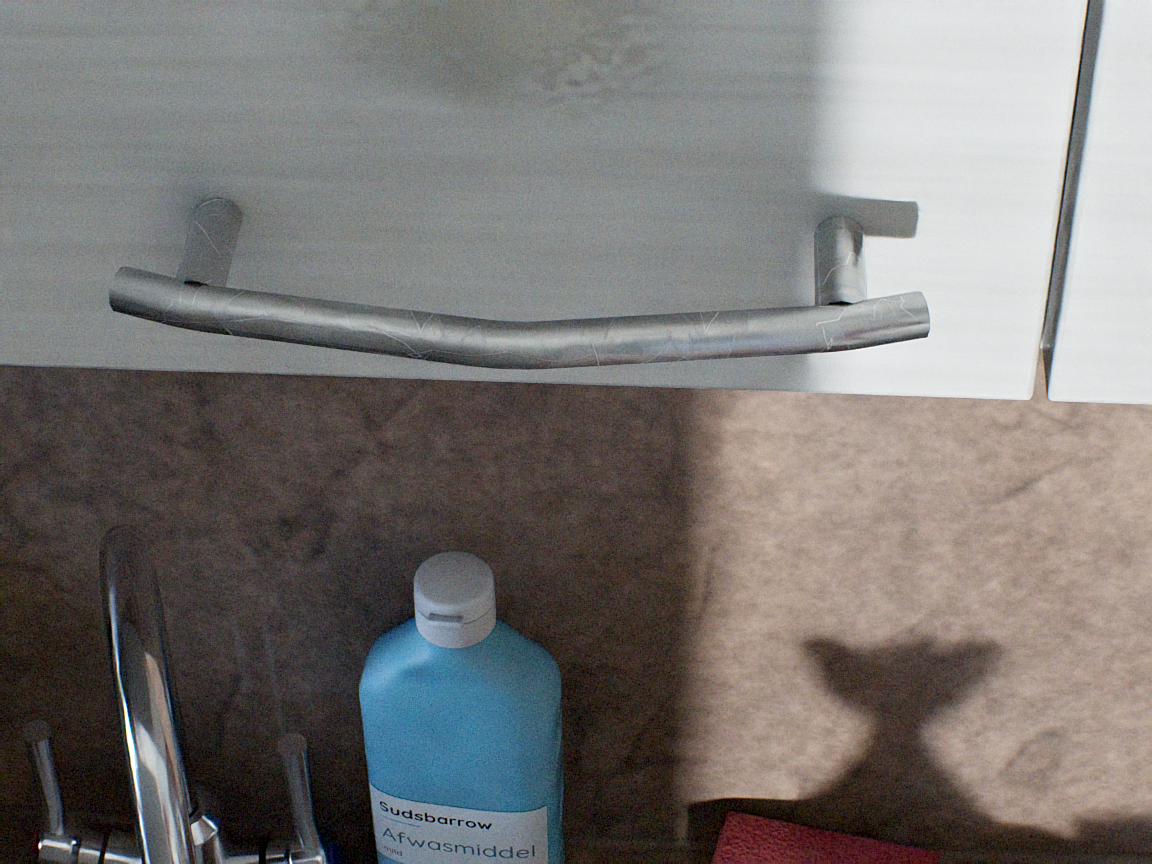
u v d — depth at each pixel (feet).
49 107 1.684
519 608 3.622
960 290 1.748
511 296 1.774
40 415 3.421
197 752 3.882
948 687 3.686
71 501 3.529
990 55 1.616
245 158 1.705
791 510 3.462
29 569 3.628
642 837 3.956
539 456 3.420
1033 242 1.716
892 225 1.713
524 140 1.683
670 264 1.747
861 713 3.734
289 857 3.725
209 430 3.422
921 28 1.605
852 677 3.682
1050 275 1.818
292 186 1.719
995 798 3.850
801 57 1.626
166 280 1.666
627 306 1.774
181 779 2.952
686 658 3.673
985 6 1.591
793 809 3.892
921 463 3.390
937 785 3.836
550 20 1.616
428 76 1.652
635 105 1.659
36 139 1.703
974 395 1.812
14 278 1.787
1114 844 3.912
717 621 3.617
